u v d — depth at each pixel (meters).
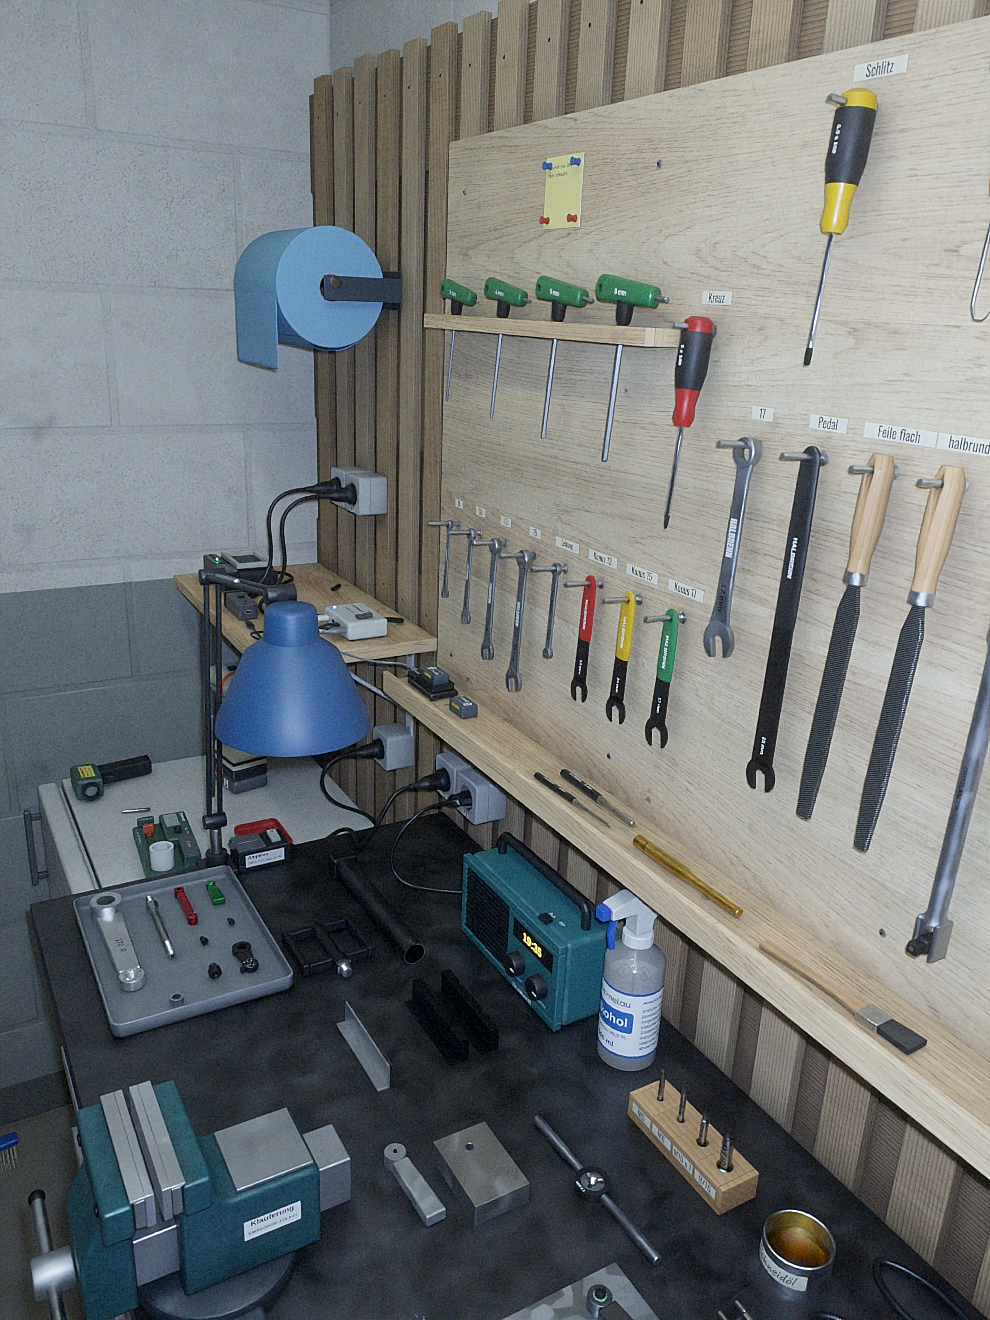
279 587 1.096
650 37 1.066
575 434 1.212
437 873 1.565
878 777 0.835
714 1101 1.135
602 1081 1.157
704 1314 0.893
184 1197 0.804
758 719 0.971
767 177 0.905
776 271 0.910
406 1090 1.132
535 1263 0.933
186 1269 0.853
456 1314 0.883
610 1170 1.038
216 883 1.507
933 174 0.765
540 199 1.211
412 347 1.638
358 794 2.124
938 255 0.770
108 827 1.818
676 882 1.059
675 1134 1.048
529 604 1.354
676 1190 1.018
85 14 1.697
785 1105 1.102
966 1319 0.892
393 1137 1.067
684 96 0.981
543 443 1.274
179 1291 0.869
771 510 0.953
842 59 0.821
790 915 1.002
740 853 1.054
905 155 0.783
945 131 0.752
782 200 0.893
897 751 0.864
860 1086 1.003
